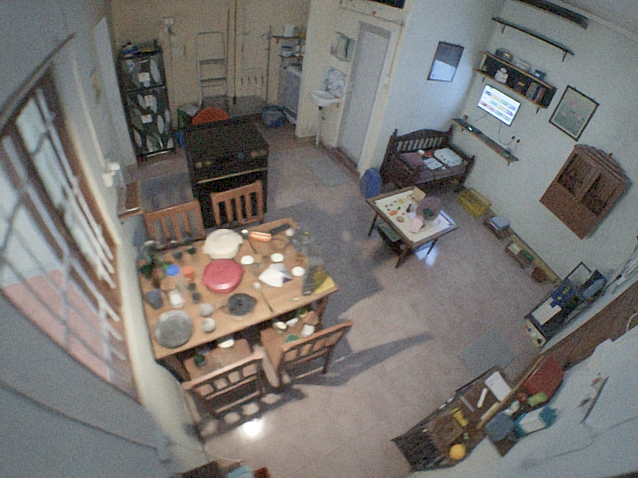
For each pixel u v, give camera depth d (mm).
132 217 2297
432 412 2089
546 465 714
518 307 3026
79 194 1133
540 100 2910
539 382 1243
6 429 264
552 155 3048
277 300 1828
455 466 1363
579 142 2699
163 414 1216
